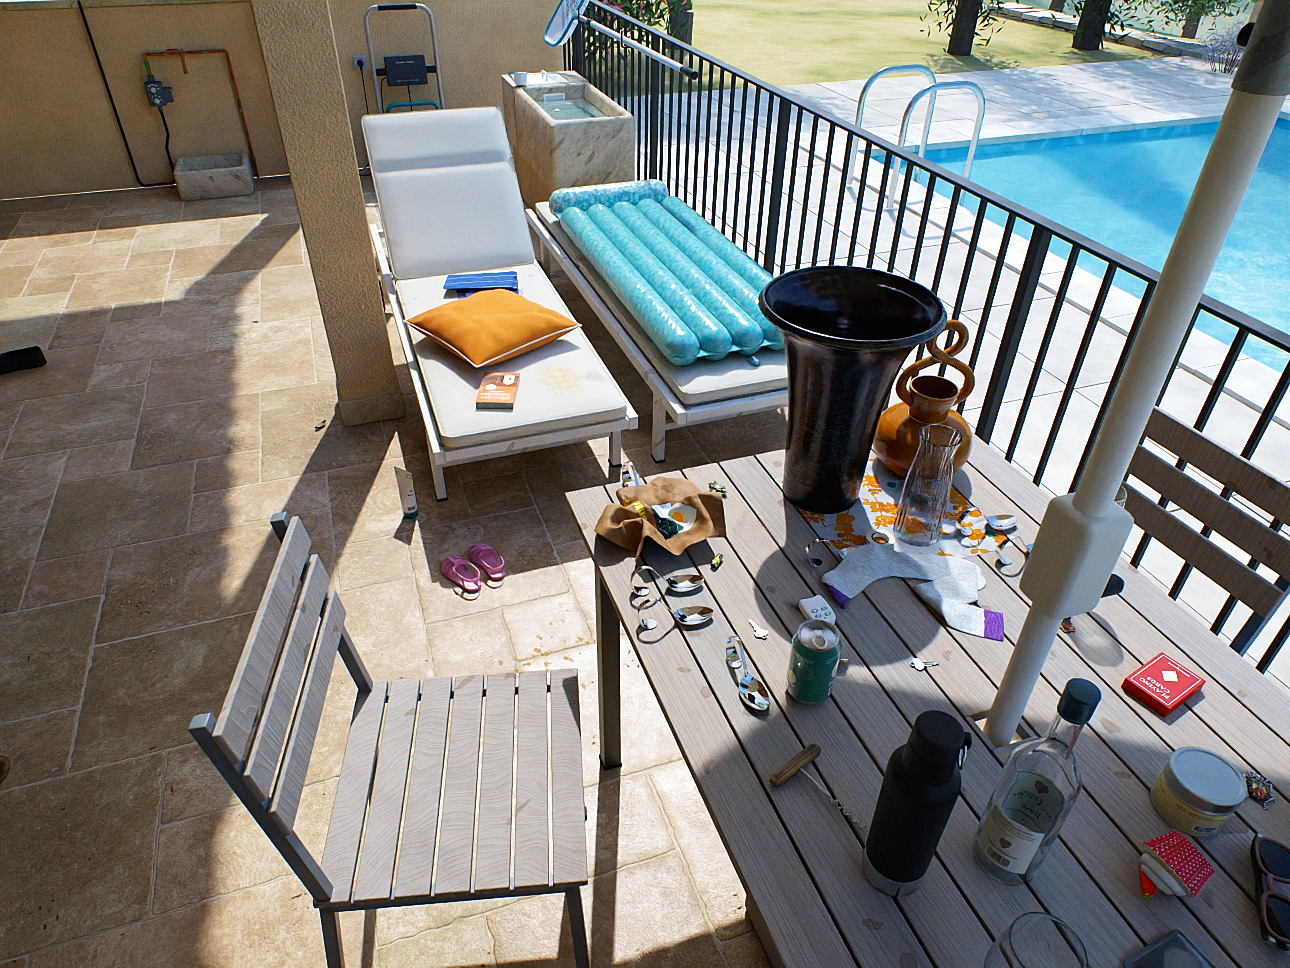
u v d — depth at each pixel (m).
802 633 1.159
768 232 3.299
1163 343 0.811
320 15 2.391
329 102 2.519
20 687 2.152
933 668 1.259
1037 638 1.052
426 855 1.322
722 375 2.723
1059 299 2.015
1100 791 1.097
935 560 1.440
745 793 1.090
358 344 2.968
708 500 1.498
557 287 4.112
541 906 1.722
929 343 1.508
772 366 2.775
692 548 1.468
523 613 2.375
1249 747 1.153
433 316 2.813
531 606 2.397
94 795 1.912
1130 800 1.087
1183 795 1.030
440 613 2.372
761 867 1.012
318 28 2.406
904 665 1.263
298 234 4.630
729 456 2.993
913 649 1.288
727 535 1.496
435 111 3.473
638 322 2.931
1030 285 2.094
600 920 1.701
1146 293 1.791
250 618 2.350
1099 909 0.975
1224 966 0.927
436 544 2.604
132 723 2.068
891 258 2.604
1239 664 1.271
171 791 1.922
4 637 2.286
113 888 1.743
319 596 1.382
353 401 3.072
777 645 1.292
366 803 1.398
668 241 3.328
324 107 2.522
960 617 1.330
